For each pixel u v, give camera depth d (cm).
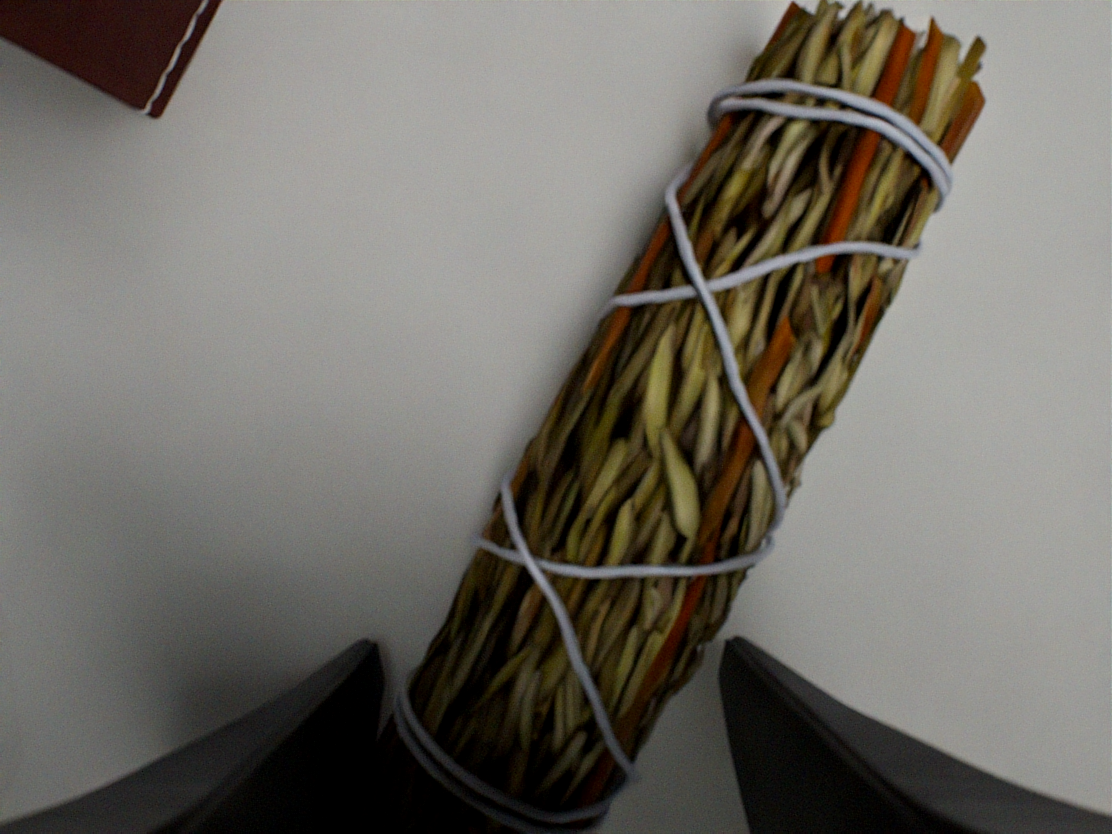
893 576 16.5
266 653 15.9
